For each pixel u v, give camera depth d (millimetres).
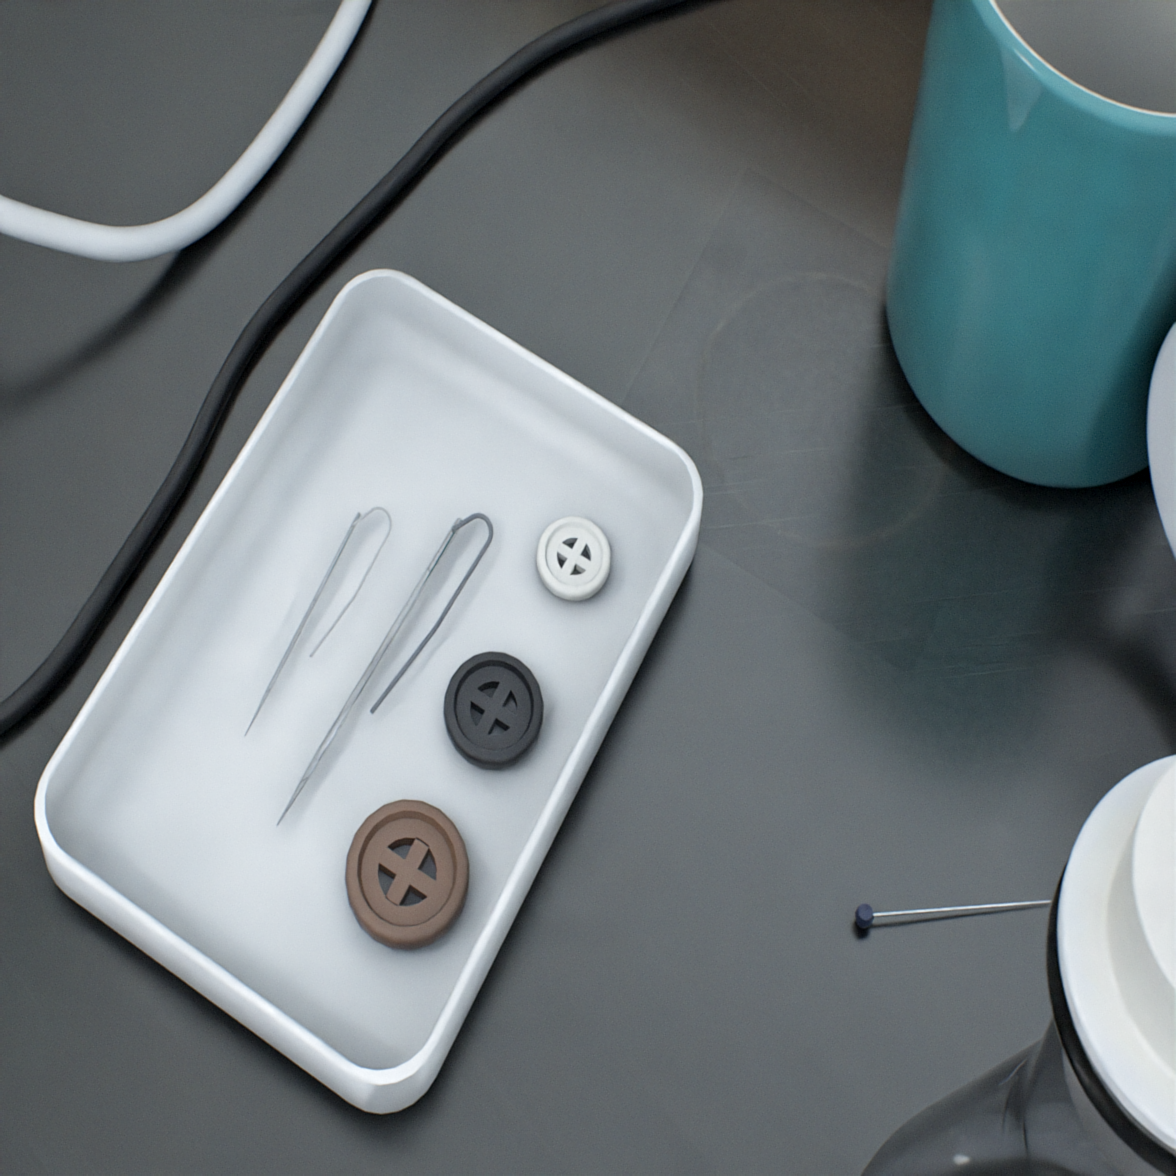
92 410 493
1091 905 299
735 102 540
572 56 544
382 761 458
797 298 516
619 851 454
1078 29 503
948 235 464
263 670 465
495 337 487
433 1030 419
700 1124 430
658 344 508
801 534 489
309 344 484
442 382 499
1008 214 445
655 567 481
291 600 473
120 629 470
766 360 508
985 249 455
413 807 447
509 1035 436
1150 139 416
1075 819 462
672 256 519
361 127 531
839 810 460
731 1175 426
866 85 545
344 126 531
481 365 496
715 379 505
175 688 463
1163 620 484
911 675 475
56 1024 432
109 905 429
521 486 488
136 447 490
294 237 516
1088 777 467
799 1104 433
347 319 495
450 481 488
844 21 553
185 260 512
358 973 438
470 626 472
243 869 446
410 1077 416
